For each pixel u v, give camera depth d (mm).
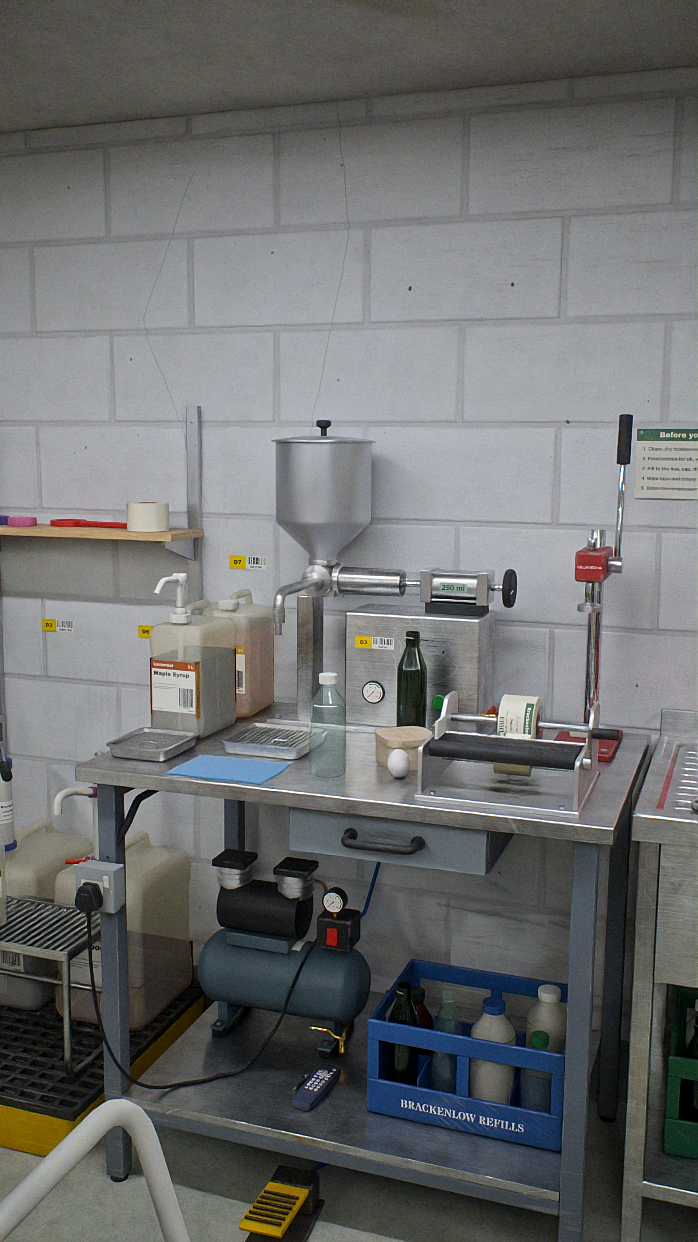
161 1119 2354
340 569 2602
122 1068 2332
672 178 2404
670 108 2386
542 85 2464
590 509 2554
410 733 2305
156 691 2486
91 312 2900
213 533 2872
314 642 2638
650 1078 2462
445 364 2617
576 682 2618
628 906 2648
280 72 2426
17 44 2269
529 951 2744
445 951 2821
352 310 2672
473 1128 2250
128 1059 2402
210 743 2452
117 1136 2398
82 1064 2598
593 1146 2555
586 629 2596
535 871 2712
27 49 2297
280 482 2551
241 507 2836
